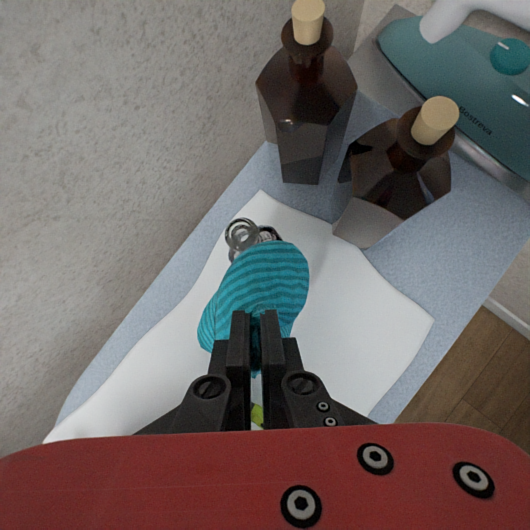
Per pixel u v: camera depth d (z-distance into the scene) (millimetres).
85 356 455
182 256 371
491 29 367
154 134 280
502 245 334
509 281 886
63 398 483
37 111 182
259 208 366
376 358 335
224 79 310
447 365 1141
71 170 231
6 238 221
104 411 360
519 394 1104
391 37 353
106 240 323
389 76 382
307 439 50
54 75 177
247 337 106
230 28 269
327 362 340
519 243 333
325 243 354
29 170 203
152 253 426
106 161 254
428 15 301
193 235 372
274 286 134
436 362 331
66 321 356
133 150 272
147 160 296
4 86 159
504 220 337
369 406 331
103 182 267
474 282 334
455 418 1119
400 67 366
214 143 375
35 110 181
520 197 339
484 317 1144
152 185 328
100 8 172
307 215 359
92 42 182
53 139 203
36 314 303
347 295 346
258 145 483
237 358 92
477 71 302
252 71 340
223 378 87
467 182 345
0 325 270
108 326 457
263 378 92
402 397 330
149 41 213
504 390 1111
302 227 358
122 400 360
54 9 154
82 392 367
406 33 335
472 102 321
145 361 361
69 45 172
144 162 294
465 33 300
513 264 796
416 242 345
